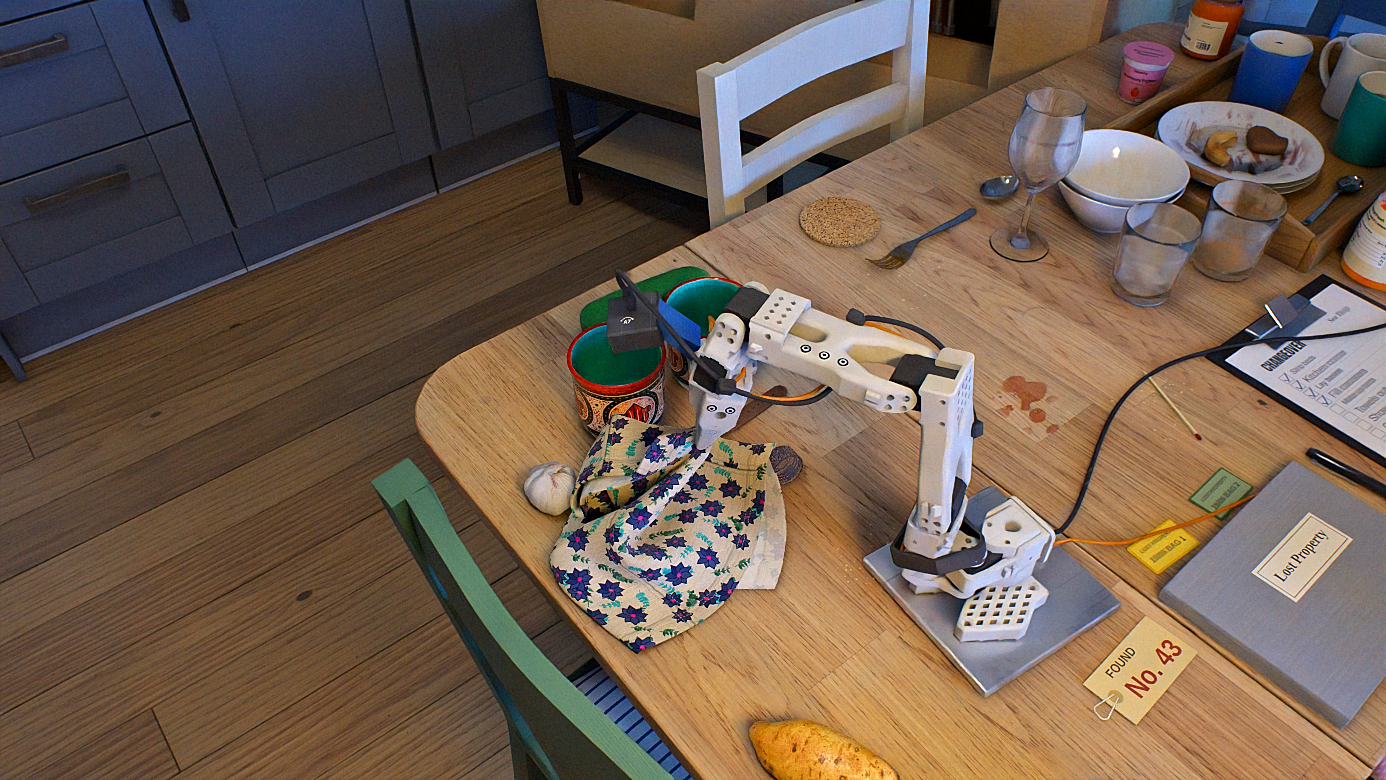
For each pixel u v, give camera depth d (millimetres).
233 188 2236
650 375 958
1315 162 1285
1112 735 800
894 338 754
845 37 1381
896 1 1395
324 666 1694
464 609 757
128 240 2155
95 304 2254
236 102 2143
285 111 2220
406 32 2286
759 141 2133
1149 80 1439
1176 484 976
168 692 1663
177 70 2029
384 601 1782
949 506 767
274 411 2110
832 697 828
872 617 879
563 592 903
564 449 1021
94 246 2122
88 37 1899
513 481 993
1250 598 865
